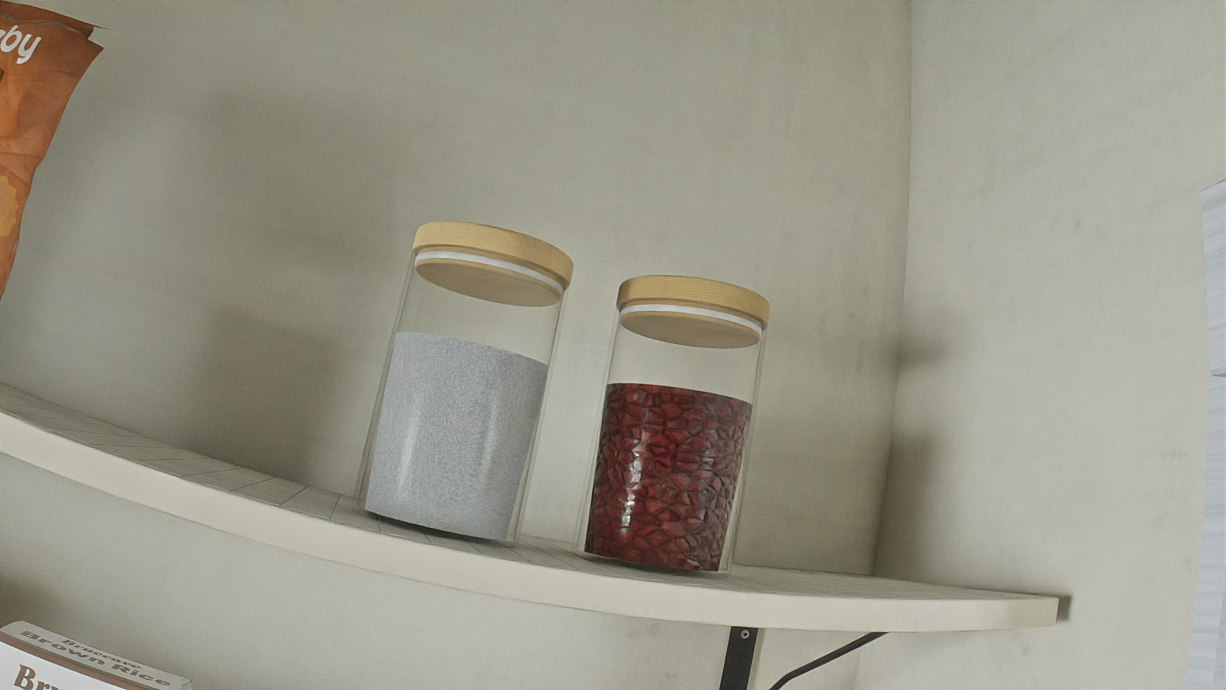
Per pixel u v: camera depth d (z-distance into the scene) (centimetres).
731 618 39.4
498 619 59.0
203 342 62.4
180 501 35.8
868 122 85.1
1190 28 49.9
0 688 32.7
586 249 73.1
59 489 54.6
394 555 37.3
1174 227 47.3
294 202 68.8
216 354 62.3
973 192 71.9
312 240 67.9
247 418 61.0
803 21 88.1
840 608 40.6
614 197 75.6
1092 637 40.8
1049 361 55.5
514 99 77.1
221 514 36.0
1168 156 49.5
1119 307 50.2
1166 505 40.0
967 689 49.1
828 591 43.8
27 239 61.6
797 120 83.1
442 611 58.4
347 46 75.3
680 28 84.1
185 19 72.5
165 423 59.1
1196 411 40.6
